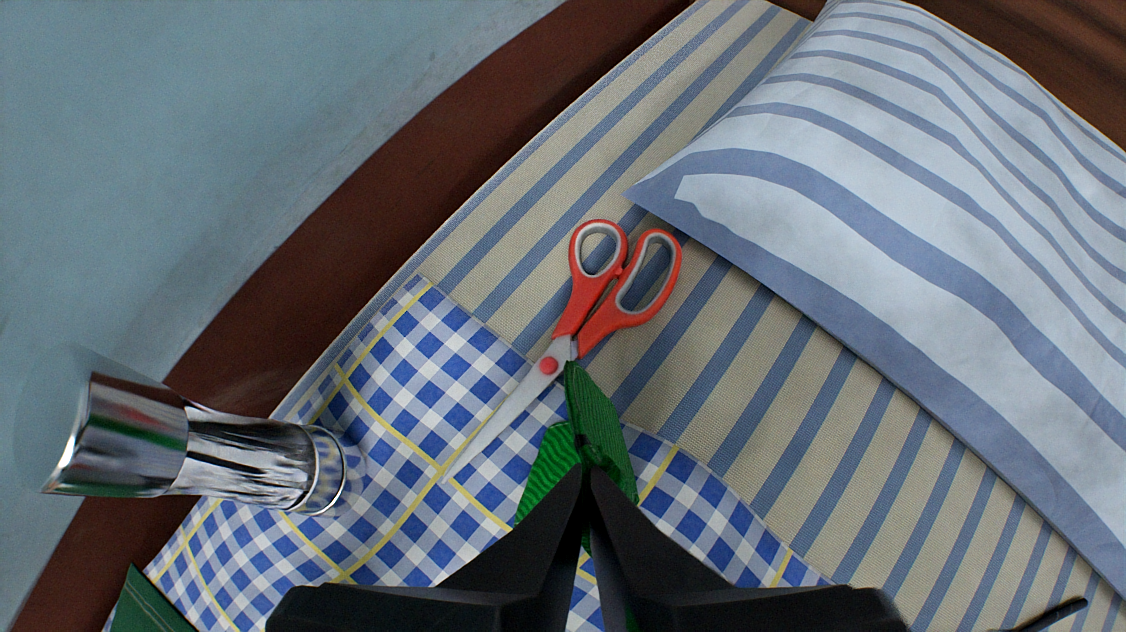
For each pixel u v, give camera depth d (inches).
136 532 11.56
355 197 13.35
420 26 11.30
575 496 3.81
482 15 12.75
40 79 4.68
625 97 14.51
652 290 11.66
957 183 7.69
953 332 7.17
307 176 11.41
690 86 14.52
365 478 10.35
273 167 10.33
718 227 9.87
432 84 13.07
